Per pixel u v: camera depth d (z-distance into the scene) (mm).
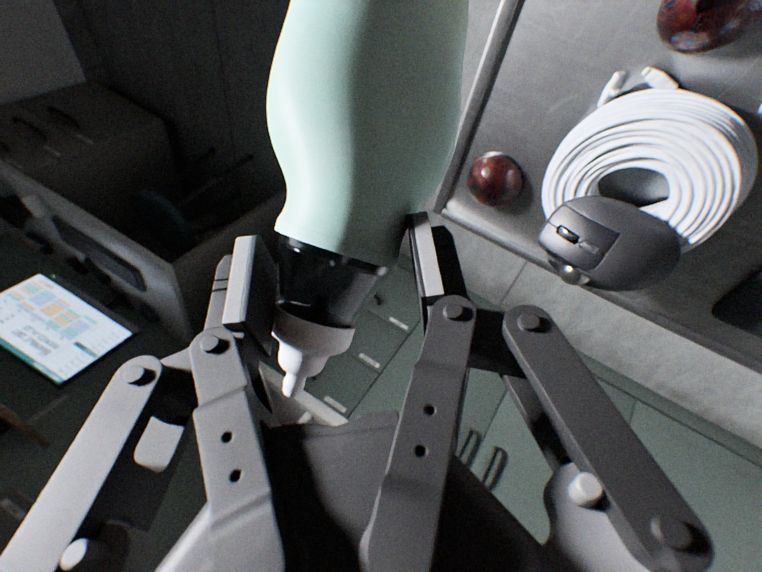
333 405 1420
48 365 1788
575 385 101
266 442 104
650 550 83
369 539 81
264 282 146
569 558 89
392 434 100
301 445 101
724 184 415
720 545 1373
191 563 91
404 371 1544
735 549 1375
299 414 1462
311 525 91
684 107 405
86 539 99
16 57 2061
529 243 615
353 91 139
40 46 2109
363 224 135
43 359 1800
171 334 2104
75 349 1843
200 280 1866
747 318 527
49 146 1973
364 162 136
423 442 92
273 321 150
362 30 146
